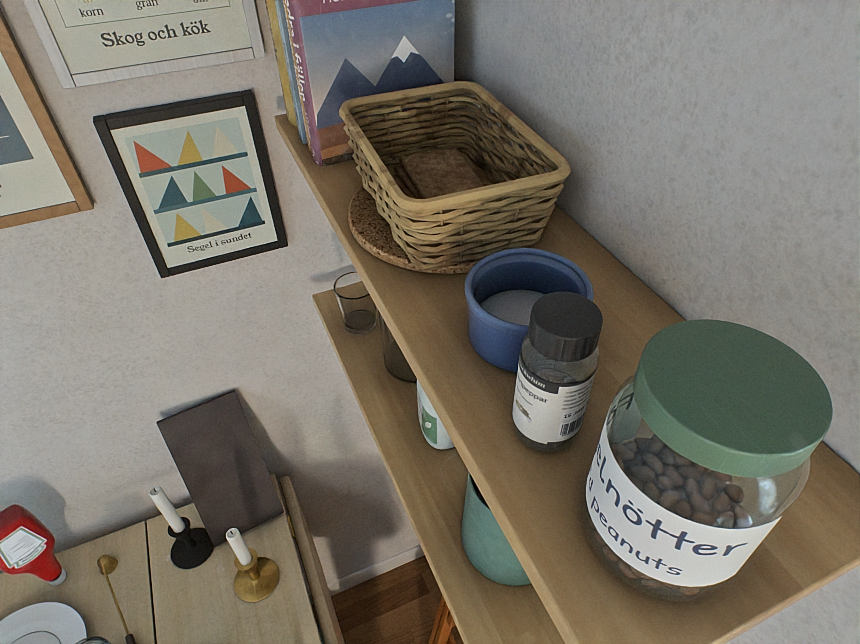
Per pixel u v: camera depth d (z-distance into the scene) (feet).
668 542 0.837
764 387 0.767
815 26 0.974
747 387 0.768
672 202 1.398
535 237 1.606
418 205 1.374
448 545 2.057
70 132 2.279
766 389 0.765
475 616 1.882
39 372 2.888
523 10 1.734
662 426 0.754
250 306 3.162
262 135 2.537
